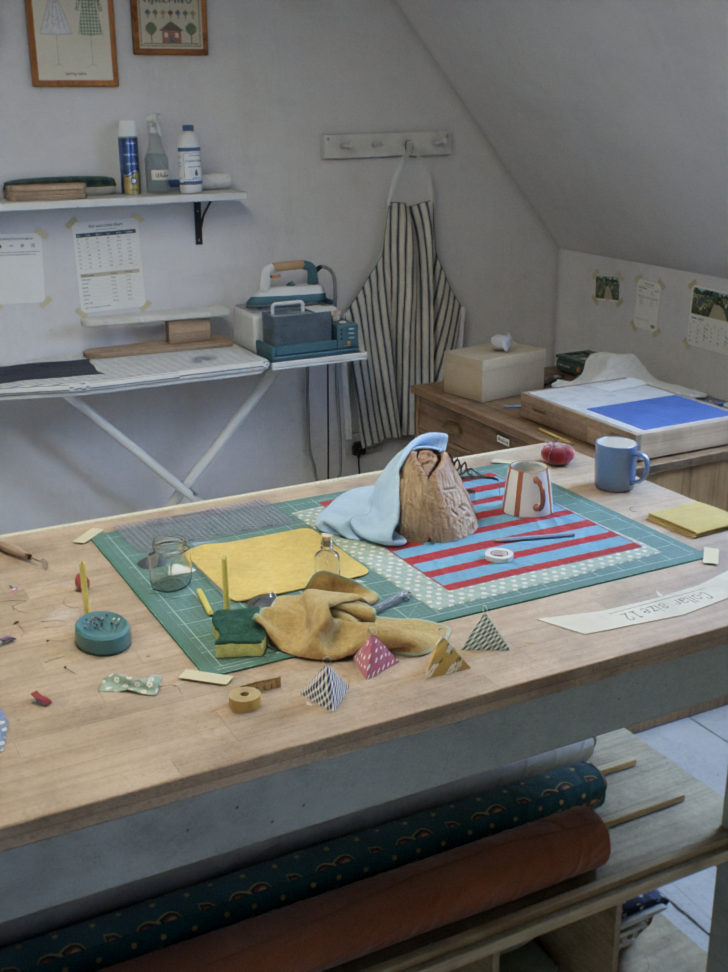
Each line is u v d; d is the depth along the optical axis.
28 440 3.674
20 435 3.658
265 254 3.870
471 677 1.555
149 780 1.327
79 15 3.373
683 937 2.214
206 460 3.709
